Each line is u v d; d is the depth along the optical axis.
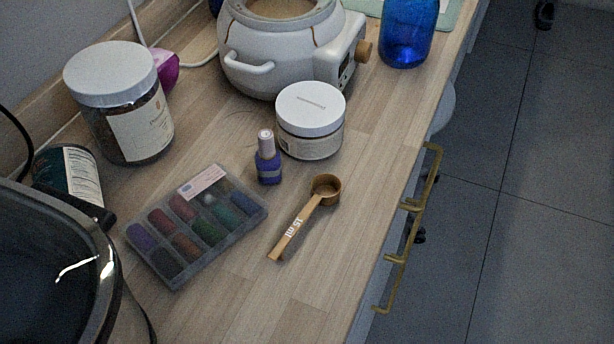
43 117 0.598
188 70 0.709
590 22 2.324
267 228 0.530
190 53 0.736
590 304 1.400
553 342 1.329
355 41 0.632
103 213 0.396
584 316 1.377
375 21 0.789
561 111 1.925
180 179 0.576
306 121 0.549
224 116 0.646
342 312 0.467
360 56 0.643
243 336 0.452
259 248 0.514
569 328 1.355
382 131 0.626
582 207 1.622
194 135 0.623
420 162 0.921
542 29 2.272
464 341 1.332
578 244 1.530
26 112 0.573
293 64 0.597
